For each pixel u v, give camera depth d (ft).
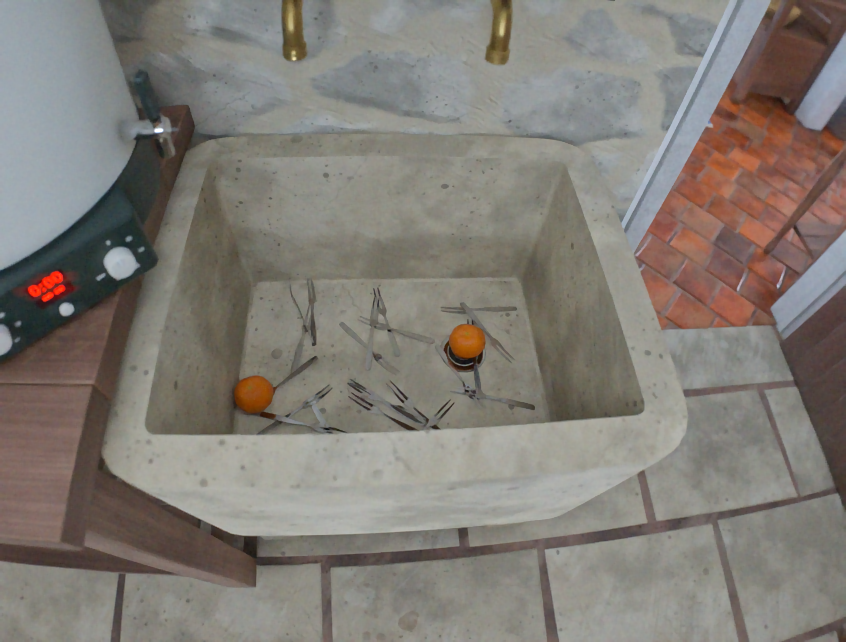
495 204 2.796
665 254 5.898
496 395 2.859
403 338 3.017
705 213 6.427
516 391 2.884
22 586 3.212
